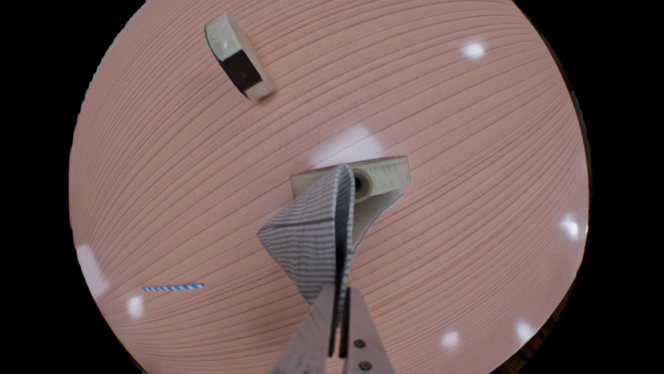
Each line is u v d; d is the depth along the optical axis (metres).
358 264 0.325
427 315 0.334
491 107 0.290
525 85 0.279
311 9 0.282
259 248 0.328
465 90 0.289
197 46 0.292
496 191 0.306
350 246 0.093
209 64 0.296
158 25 0.284
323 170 0.215
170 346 0.375
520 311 0.333
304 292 0.096
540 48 0.258
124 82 0.300
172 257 0.338
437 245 0.319
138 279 0.352
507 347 0.349
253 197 0.319
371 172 0.209
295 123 0.305
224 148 0.312
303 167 0.311
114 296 0.372
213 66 0.297
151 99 0.305
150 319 0.367
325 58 0.292
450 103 0.293
